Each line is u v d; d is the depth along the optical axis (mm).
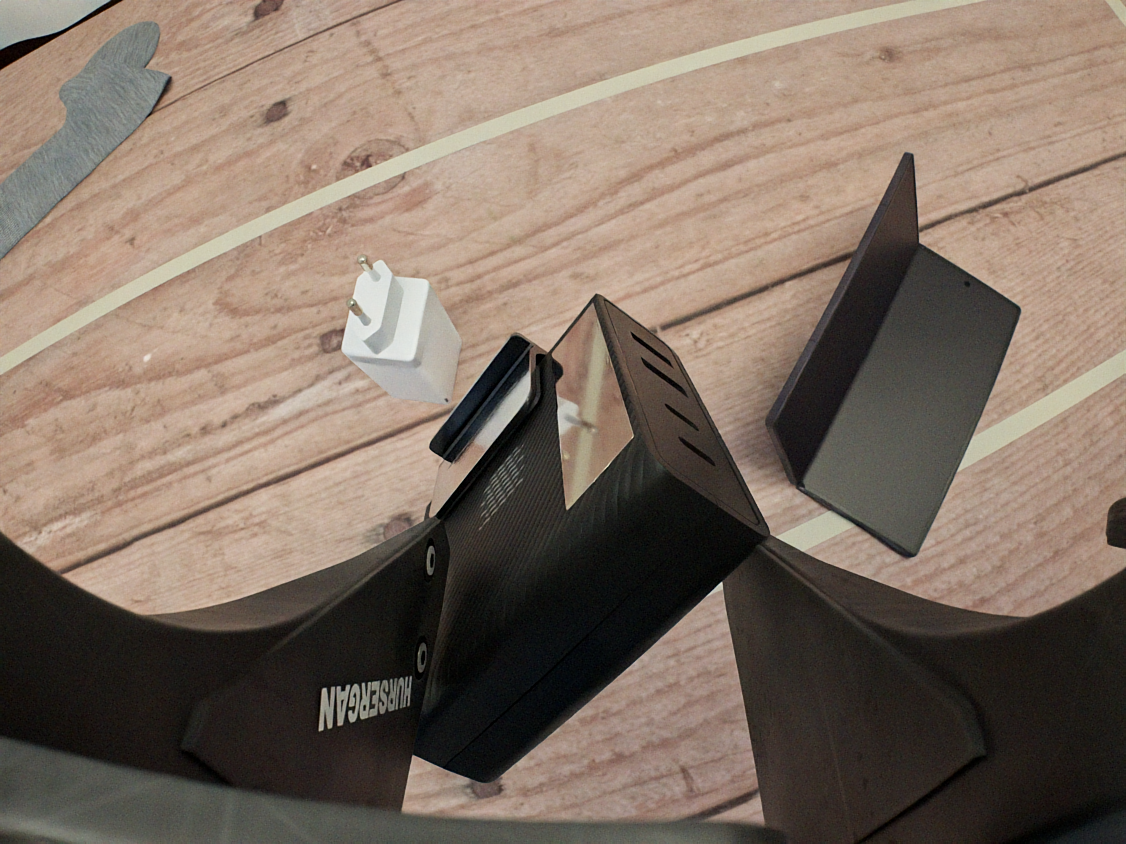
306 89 407
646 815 307
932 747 53
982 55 387
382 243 378
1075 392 336
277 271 379
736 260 364
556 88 394
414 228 379
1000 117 376
